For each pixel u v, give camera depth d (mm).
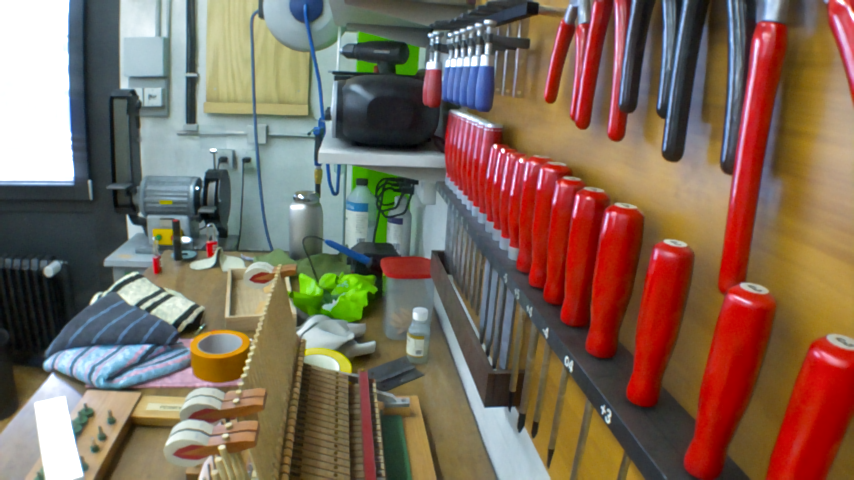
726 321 229
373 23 1441
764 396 246
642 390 308
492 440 799
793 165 233
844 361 168
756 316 219
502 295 617
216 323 1157
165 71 2112
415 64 1764
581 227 392
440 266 906
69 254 2323
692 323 310
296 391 645
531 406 582
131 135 1936
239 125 2260
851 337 196
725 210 283
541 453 545
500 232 625
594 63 410
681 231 325
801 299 226
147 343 955
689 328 313
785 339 235
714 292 291
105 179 2235
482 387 606
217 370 920
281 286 715
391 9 966
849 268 199
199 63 2162
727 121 249
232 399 435
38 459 678
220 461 355
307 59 2205
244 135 2275
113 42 2080
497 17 580
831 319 208
